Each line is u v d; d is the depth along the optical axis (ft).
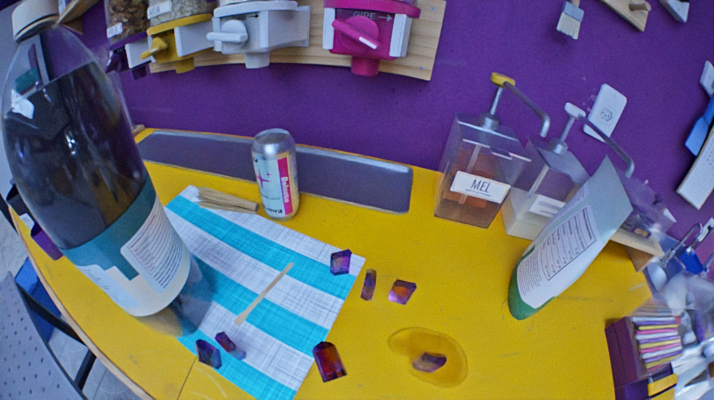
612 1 0.533
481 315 0.932
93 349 0.540
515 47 1.034
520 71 1.122
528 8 0.845
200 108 1.761
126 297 0.454
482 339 0.853
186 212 1.163
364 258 1.100
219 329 0.774
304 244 1.111
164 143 1.682
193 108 1.770
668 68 0.579
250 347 0.750
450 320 0.912
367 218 1.281
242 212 1.196
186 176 1.393
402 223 1.280
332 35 0.823
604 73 0.894
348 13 0.757
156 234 0.505
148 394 0.525
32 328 0.584
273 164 0.941
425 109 1.463
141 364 0.591
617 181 0.548
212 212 1.186
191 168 1.396
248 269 0.980
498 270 1.109
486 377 0.737
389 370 0.758
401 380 0.734
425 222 1.302
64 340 2.063
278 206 1.104
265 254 1.047
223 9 0.716
